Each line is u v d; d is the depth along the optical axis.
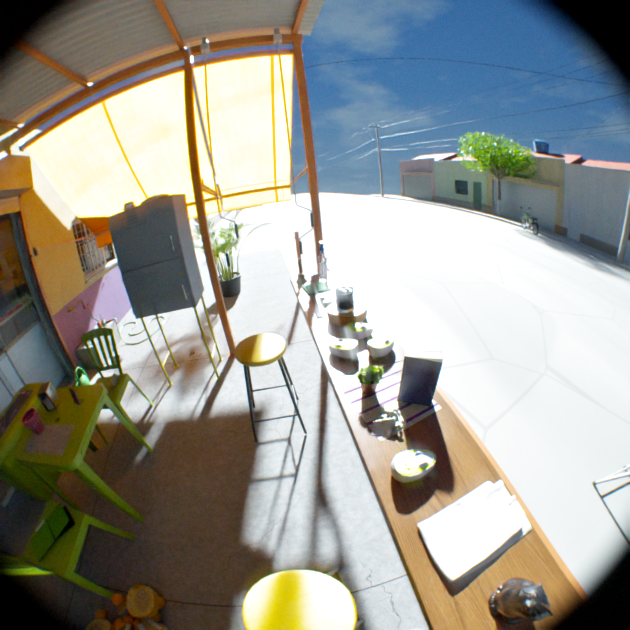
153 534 0.958
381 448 0.608
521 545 0.240
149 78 1.316
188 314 3.748
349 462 1.492
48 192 1.806
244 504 1.252
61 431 0.861
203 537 1.012
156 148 2.190
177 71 1.375
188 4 0.694
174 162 2.483
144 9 0.593
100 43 0.709
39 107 0.950
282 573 0.462
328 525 1.103
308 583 0.426
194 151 1.755
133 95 1.452
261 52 1.436
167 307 1.933
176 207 1.668
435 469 0.513
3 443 0.704
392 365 0.905
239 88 1.833
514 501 0.342
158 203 1.566
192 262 2.017
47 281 1.972
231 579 0.778
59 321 2.180
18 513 0.666
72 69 0.799
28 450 0.671
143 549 0.839
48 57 0.524
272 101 2.076
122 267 1.701
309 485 1.367
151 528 0.995
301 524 1.123
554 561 0.170
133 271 1.739
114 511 1.030
